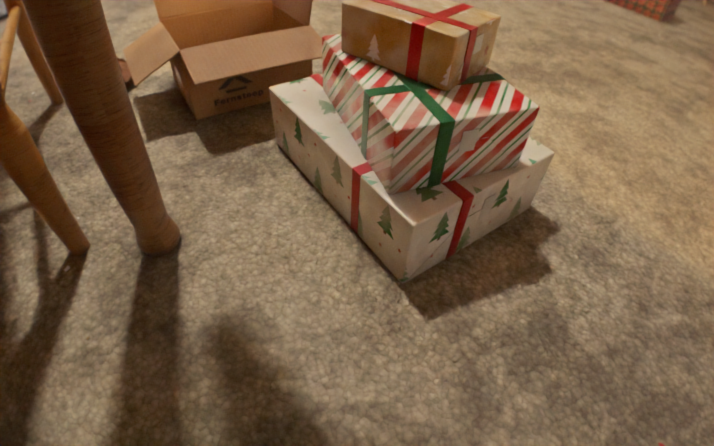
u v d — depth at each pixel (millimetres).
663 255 490
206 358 357
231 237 467
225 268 433
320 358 365
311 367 358
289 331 383
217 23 732
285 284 424
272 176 555
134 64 603
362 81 407
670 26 1391
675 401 345
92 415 307
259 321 389
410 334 390
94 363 341
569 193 571
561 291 440
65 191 506
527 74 880
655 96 866
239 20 753
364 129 419
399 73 426
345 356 368
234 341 371
